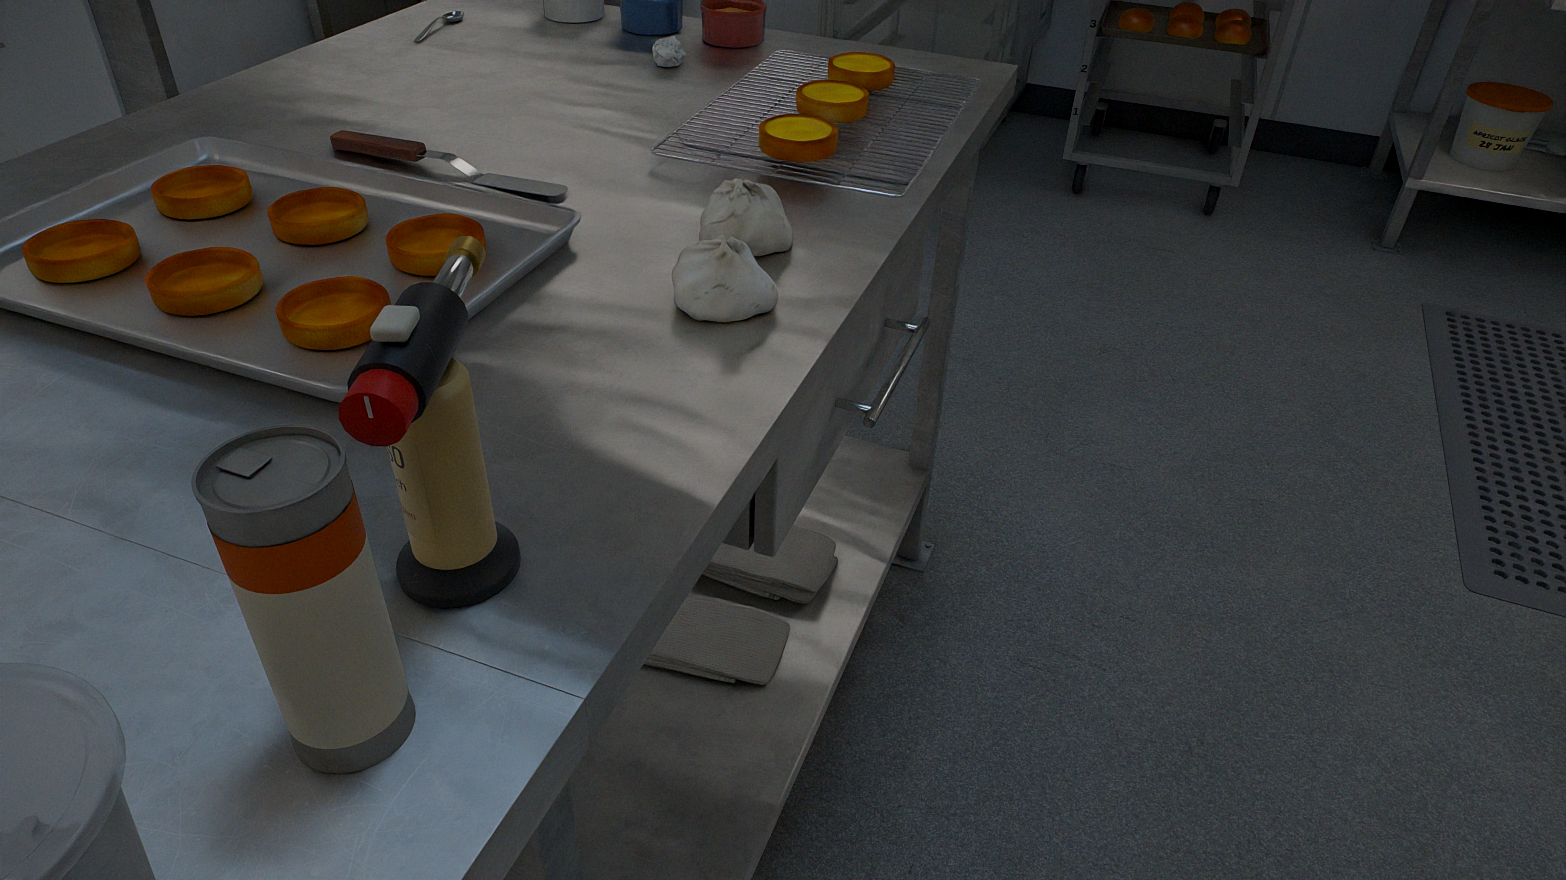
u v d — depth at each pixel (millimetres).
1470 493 2174
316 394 764
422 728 544
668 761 1336
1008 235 3095
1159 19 3195
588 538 663
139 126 1179
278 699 497
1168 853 1501
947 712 1688
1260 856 1502
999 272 2906
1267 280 2925
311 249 953
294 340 815
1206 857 1498
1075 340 2629
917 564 1955
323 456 455
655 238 1001
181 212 982
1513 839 1538
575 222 968
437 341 533
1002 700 1711
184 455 715
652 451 737
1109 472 2204
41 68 2768
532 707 557
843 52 1488
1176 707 1713
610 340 852
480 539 609
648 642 633
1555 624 1894
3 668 565
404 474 569
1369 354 2626
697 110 1282
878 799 1555
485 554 618
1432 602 1928
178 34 2688
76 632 587
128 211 1001
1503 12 3248
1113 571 1964
